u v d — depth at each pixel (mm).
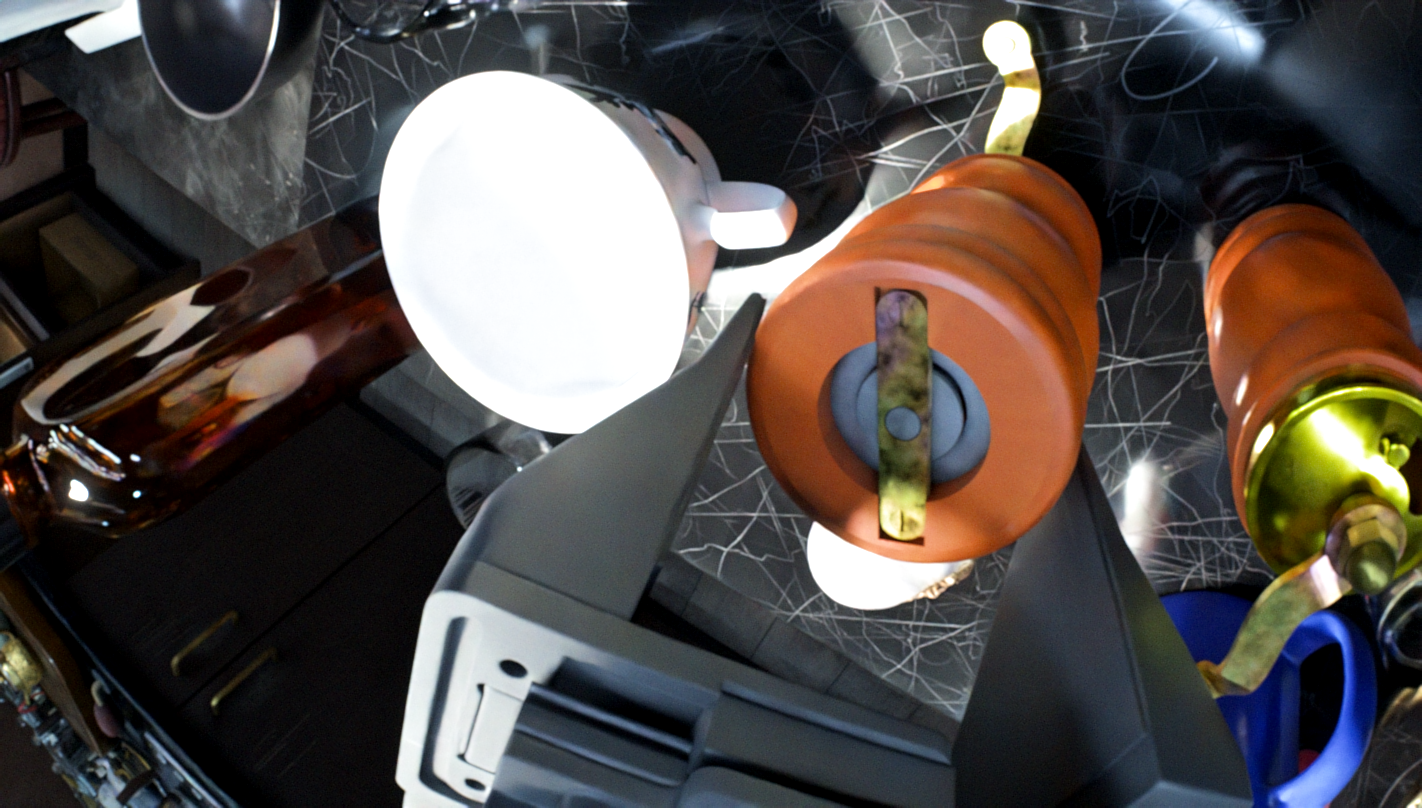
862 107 246
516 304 282
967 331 128
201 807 1116
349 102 329
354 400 1801
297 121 445
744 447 320
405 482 1613
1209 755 105
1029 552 158
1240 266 186
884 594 249
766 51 250
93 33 474
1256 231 194
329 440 1621
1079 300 145
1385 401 121
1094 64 210
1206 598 257
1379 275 159
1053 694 131
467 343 267
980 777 142
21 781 2699
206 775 1033
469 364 265
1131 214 224
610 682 95
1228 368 178
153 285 1782
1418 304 191
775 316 142
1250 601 256
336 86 328
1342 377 128
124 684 1074
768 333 143
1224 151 204
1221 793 100
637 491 109
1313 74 182
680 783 87
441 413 1716
